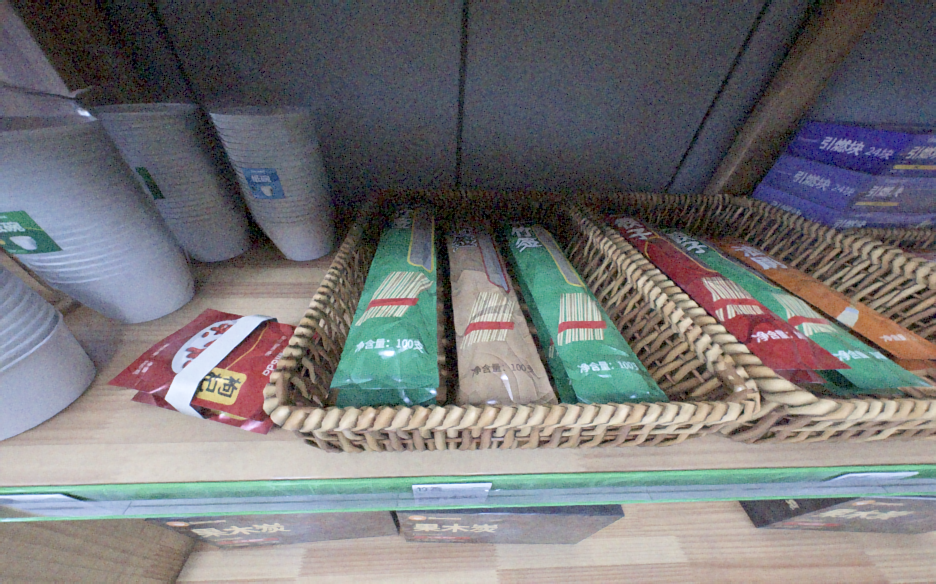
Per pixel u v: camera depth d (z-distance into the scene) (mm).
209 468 193
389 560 458
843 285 346
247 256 409
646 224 388
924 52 406
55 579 298
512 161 485
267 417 202
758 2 367
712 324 217
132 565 373
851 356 235
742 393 169
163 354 223
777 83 406
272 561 454
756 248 402
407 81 410
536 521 374
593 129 457
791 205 418
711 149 482
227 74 398
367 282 267
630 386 206
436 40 382
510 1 360
